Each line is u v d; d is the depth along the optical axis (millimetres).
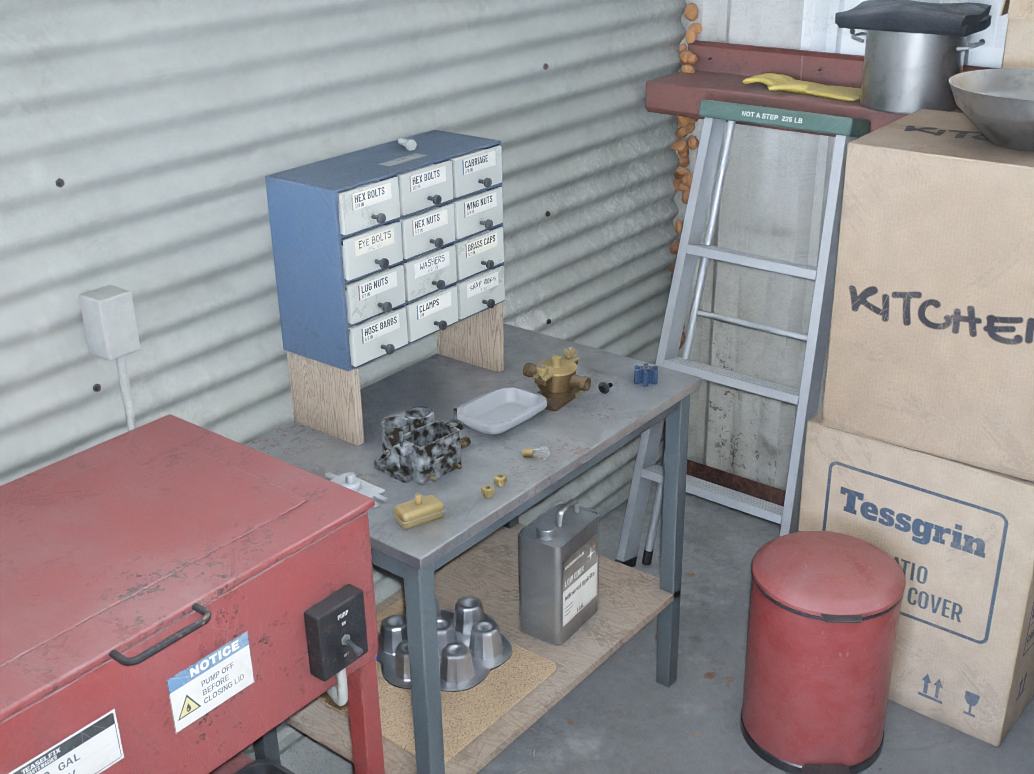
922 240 2243
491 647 2384
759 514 2845
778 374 3278
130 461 1836
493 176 2265
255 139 2077
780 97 2785
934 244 2232
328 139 2233
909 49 2532
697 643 2855
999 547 2354
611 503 3426
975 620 2443
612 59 2890
